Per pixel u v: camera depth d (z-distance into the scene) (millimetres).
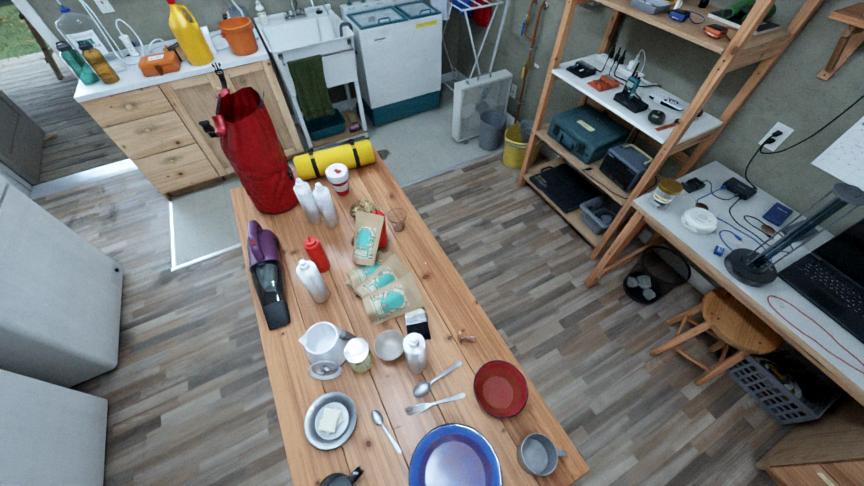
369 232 1189
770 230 1375
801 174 1412
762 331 1401
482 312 1147
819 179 1365
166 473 1486
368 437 919
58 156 2914
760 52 1219
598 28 1988
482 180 2663
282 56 2189
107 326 1786
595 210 2260
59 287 1583
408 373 1024
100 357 1656
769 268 1220
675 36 1643
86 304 1705
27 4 1878
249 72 2169
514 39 2652
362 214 1216
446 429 913
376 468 875
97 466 1432
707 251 1314
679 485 1445
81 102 1871
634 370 1751
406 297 1126
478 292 2045
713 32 1191
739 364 1757
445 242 2284
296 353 1064
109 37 2155
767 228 1382
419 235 1357
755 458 1500
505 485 850
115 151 2944
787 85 1346
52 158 2897
